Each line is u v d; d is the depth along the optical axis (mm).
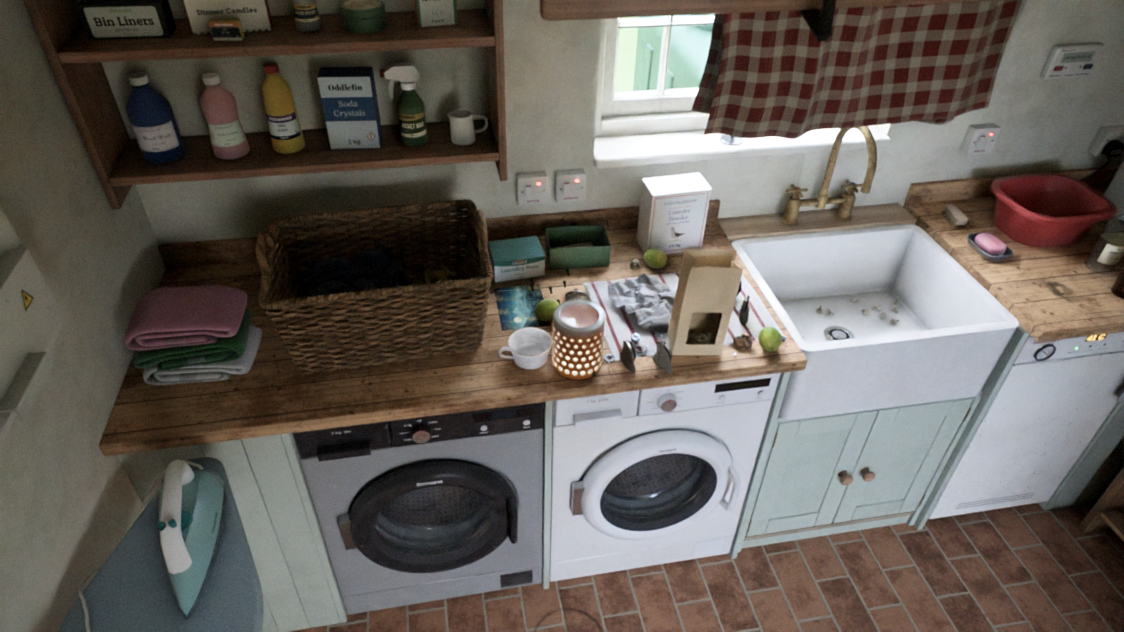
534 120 1997
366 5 1634
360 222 1862
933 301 2242
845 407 2024
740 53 976
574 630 2209
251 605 1318
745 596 2306
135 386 1696
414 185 2050
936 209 2380
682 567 2379
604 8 506
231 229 2031
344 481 1845
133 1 1546
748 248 2233
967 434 2217
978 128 2250
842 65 1006
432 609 2252
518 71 1905
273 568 1991
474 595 2290
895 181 2355
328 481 1834
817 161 2252
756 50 966
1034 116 2299
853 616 2264
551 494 2039
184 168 1721
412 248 1935
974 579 2371
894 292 2424
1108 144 2365
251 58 1766
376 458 1815
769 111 1016
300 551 1967
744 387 1898
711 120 1031
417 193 2067
